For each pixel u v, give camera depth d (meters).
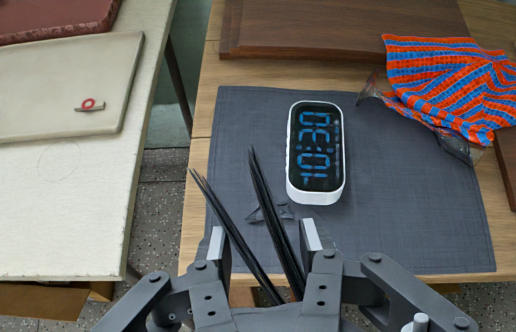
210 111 0.548
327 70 0.591
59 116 0.503
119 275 0.441
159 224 1.272
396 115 0.569
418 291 0.131
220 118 0.543
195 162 0.517
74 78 0.529
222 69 0.578
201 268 0.149
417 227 0.507
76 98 0.515
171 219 1.281
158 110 1.082
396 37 0.559
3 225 0.445
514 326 1.242
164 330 0.147
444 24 0.593
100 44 0.556
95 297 1.111
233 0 0.619
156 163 1.336
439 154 0.550
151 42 0.567
